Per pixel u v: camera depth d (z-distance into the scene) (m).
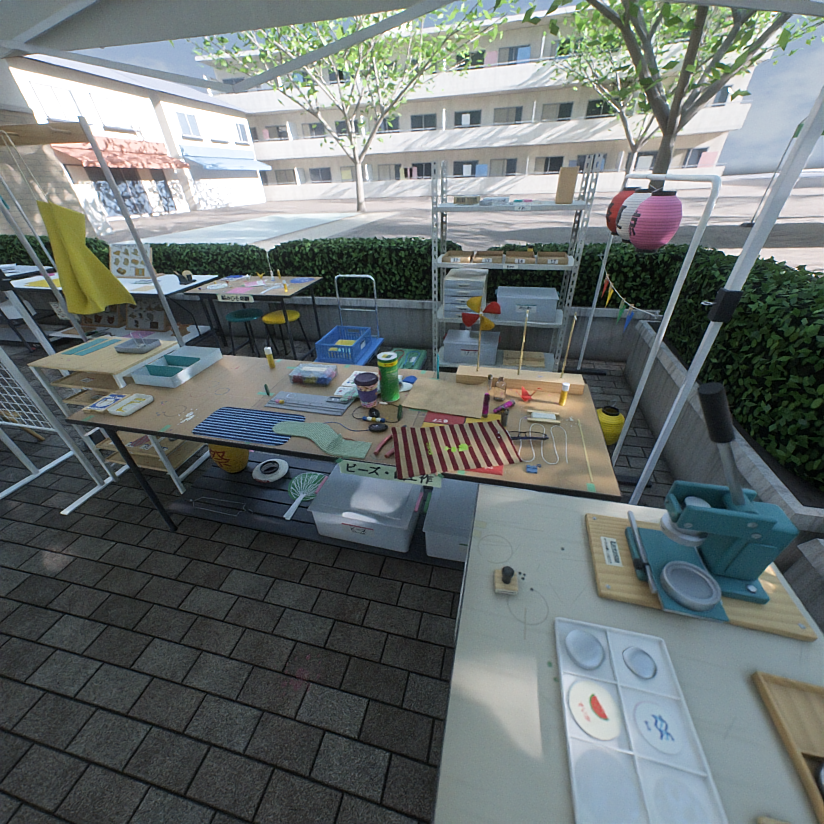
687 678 0.586
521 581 0.731
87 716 1.125
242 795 0.969
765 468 1.299
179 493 1.905
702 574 0.645
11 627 1.360
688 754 0.512
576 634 0.626
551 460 1.033
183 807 0.958
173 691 1.165
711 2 0.800
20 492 1.955
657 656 0.609
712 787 0.479
